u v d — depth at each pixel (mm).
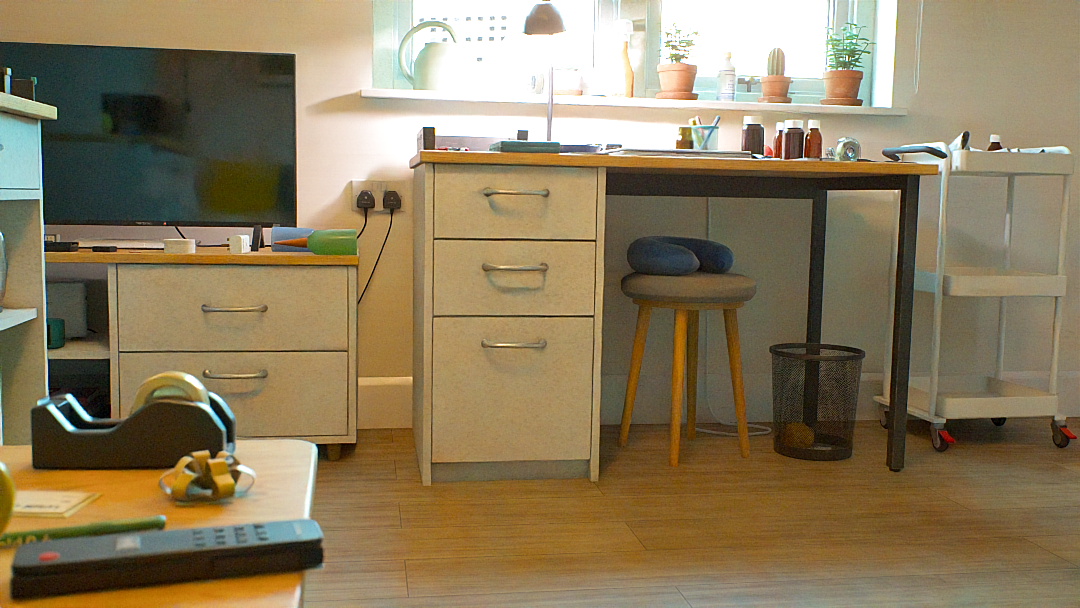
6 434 2097
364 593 1727
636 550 1965
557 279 2372
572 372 2400
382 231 2909
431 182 2303
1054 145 3215
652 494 2340
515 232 2345
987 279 2775
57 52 2533
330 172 2869
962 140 2853
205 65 2591
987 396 3118
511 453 2397
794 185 2995
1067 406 3295
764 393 3124
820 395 2851
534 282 2364
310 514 766
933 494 2384
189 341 2454
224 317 2462
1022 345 3268
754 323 3115
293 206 2661
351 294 2505
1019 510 2272
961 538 2073
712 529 2099
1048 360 3288
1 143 1843
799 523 2149
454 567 1856
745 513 2211
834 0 3235
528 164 2316
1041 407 2848
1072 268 3268
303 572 643
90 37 2734
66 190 2568
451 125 2909
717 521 2152
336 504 2218
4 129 1858
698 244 2751
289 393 2505
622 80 2978
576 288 2382
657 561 1907
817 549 1991
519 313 2366
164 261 2415
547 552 1944
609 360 3054
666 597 1735
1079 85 3208
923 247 3179
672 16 3046
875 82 3213
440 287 2331
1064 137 3218
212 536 637
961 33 3128
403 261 2927
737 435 2937
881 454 2755
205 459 793
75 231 2777
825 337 3157
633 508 2231
